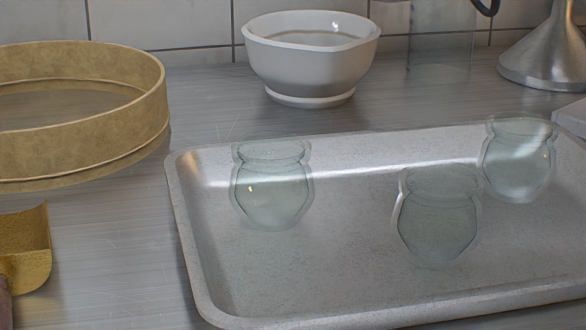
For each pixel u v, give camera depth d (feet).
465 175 2.091
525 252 1.746
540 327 1.517
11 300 1.464
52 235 1.836
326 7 2.942
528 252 1.746
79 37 2.796
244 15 2.890
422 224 1.862
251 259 1.729
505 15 3.112
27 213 1.907
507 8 3.099
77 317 1.552
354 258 1.732
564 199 1.968
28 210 1.918
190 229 1.649
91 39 2.809
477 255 1.738
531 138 2.170
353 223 1.868
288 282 1.650
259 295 1.608
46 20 2.742
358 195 1.993
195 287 1.460
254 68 2.524
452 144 2.137
